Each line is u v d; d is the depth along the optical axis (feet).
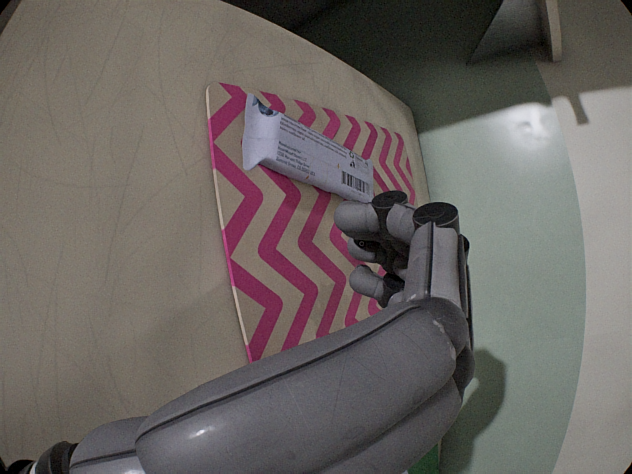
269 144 0.650
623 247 0.801
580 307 0.963
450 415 0.185
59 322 0.340
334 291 0.821
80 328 0.367
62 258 0.361
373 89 1.217
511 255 1.225
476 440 1.272
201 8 0.595
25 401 0.248
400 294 0.439
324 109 0.899
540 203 1.113
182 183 0.550
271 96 0.736
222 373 0.556
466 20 1.230
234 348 0.588
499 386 1.228
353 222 0.336
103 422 0.352
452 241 0.238
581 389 0.894
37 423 0.251
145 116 0.494
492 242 1.292
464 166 1.373
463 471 1.290
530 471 0.983
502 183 1.242
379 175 1.093
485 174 1.299
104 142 0.430
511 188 1.212
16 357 0.260
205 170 0.592
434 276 0.202
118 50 0.438
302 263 0.746
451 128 1.402
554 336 1.049
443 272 0.207
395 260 0.425
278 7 1.842
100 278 0.410
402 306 0.175
